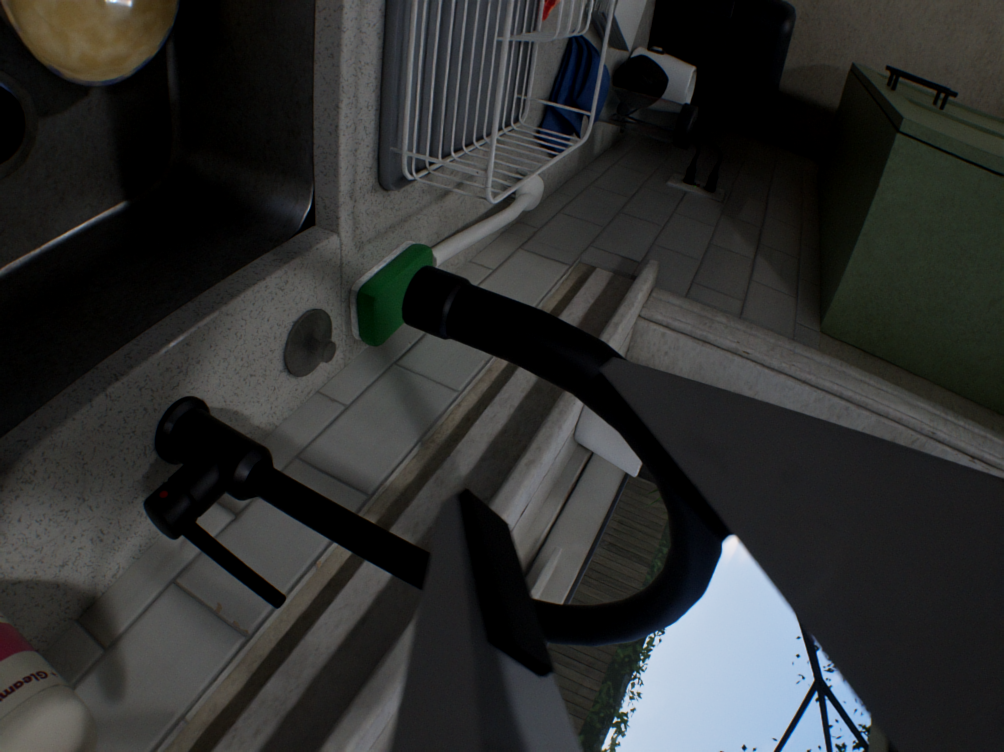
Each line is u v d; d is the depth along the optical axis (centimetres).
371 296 56.9
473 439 56.1
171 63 49.1
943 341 71.3
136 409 37.6
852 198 82.1
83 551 36.0
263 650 39.3
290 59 45.0
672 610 26.6
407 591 43.4
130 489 39.2
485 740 5.2
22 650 24.8
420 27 49.6
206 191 54.4
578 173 111.7
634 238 92.7
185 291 43.9
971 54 116.6
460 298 23.2
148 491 41.1
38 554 32.0
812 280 91.1
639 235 93.8
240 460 38.8
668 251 90.8
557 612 32.5
